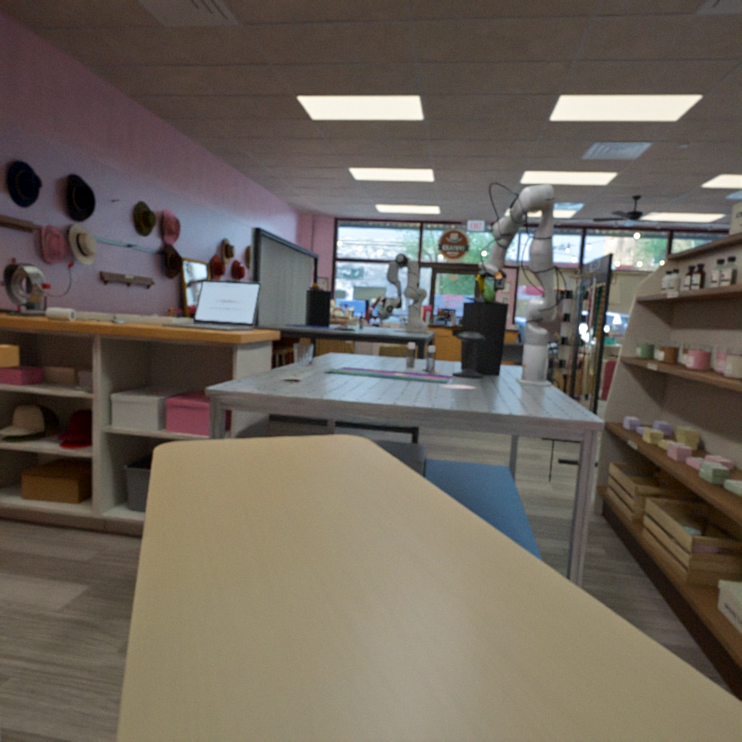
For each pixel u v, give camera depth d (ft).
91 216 16.001
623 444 9.321
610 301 18.425
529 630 1.597
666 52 12.549
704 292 6.557
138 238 18.392
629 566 7.468
